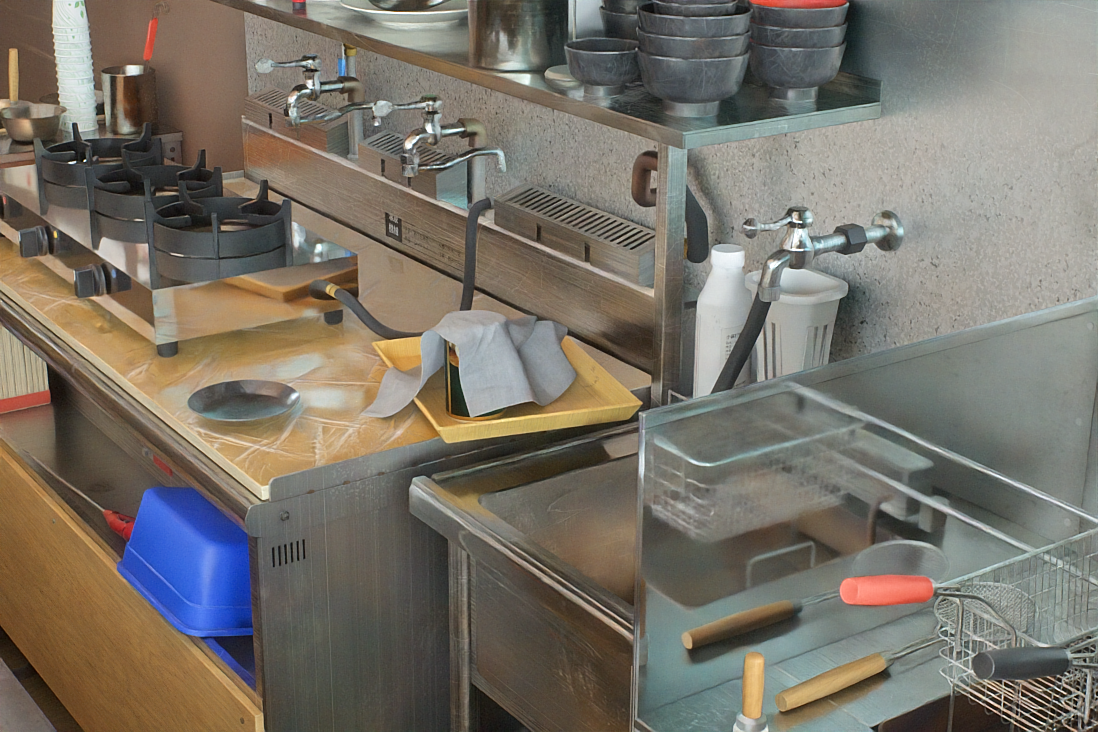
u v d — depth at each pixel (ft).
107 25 13.515
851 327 7.160
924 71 6.559
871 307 7.039
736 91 6.479
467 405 7.235
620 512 7.406
